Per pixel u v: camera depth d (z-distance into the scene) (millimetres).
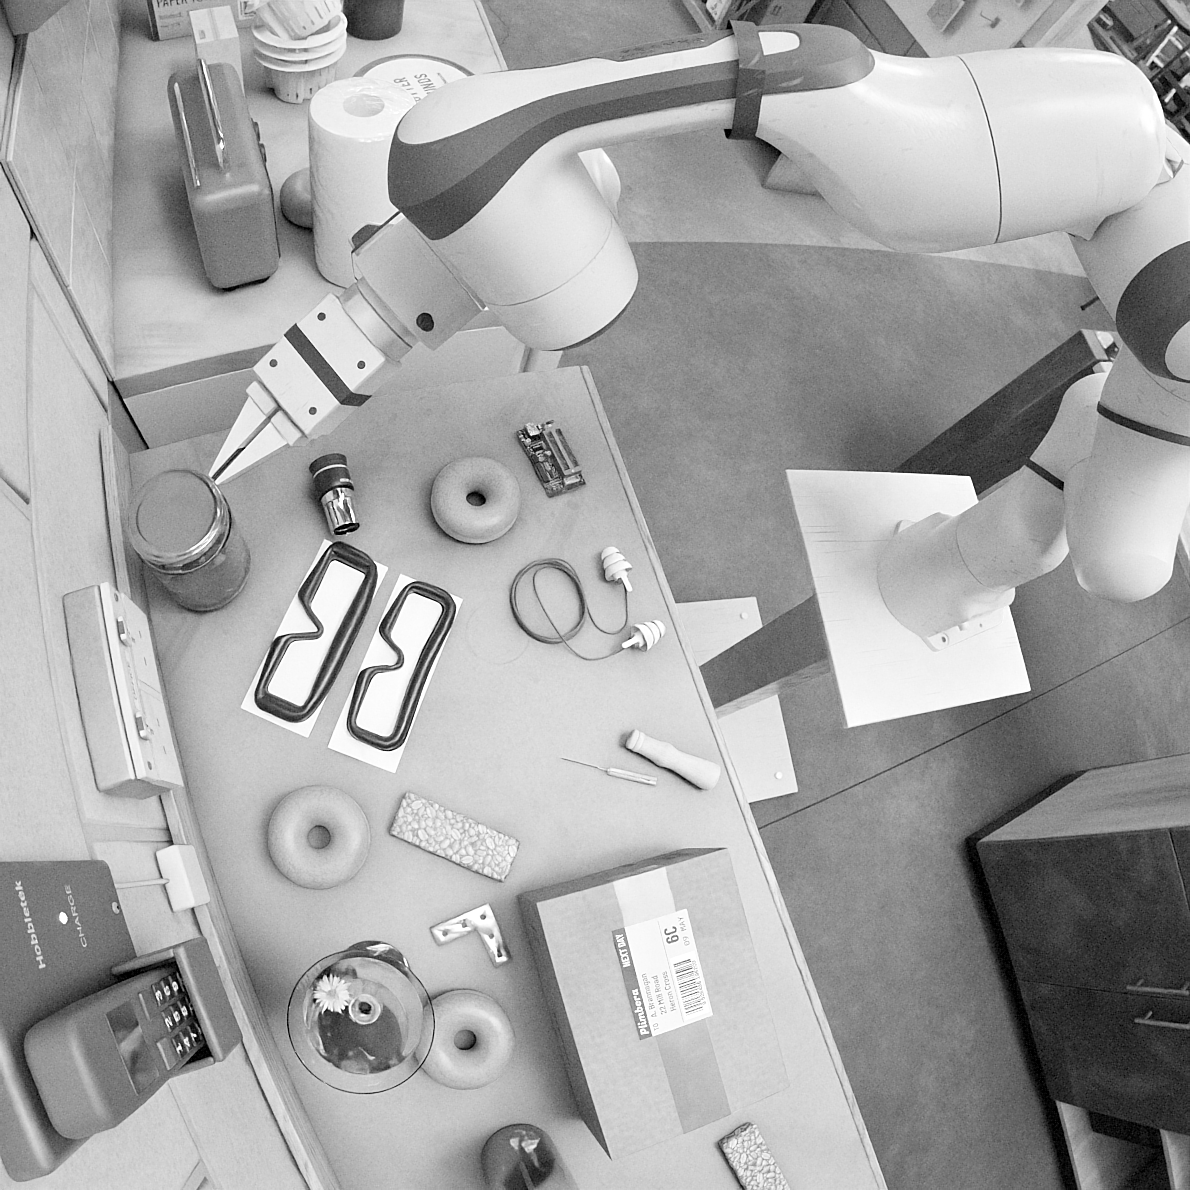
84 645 408
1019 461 1951
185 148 539
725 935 628
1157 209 319
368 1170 557
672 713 774
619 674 761
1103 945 1559
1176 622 2686
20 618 337
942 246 348
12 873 229
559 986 565
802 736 1869
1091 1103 1680
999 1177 1811
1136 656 2513
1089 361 1285
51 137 419
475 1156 597
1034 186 299
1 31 320
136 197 649
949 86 280
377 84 554
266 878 588
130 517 480
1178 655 2641
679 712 778
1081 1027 1671
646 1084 571
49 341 438
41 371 417
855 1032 1743
